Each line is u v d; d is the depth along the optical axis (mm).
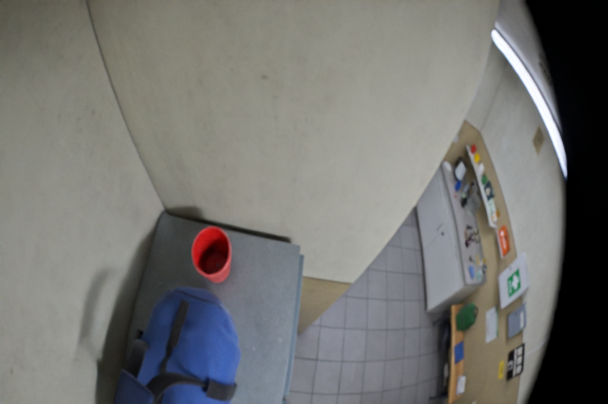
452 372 1236
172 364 324
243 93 370
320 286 950
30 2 85
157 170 589
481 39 128
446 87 230
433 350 1775
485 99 1169
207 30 293
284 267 615
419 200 2584
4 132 115
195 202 664
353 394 1757
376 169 413
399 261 2409
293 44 287
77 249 337
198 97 391
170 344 345
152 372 322
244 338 528
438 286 1832
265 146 448
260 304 569
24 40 108
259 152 464
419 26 192
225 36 297
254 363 497
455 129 269
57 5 156
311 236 657
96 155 380
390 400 1630
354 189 473
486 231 1333
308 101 352
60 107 247
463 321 1370
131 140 507
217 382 329
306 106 360
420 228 2486
